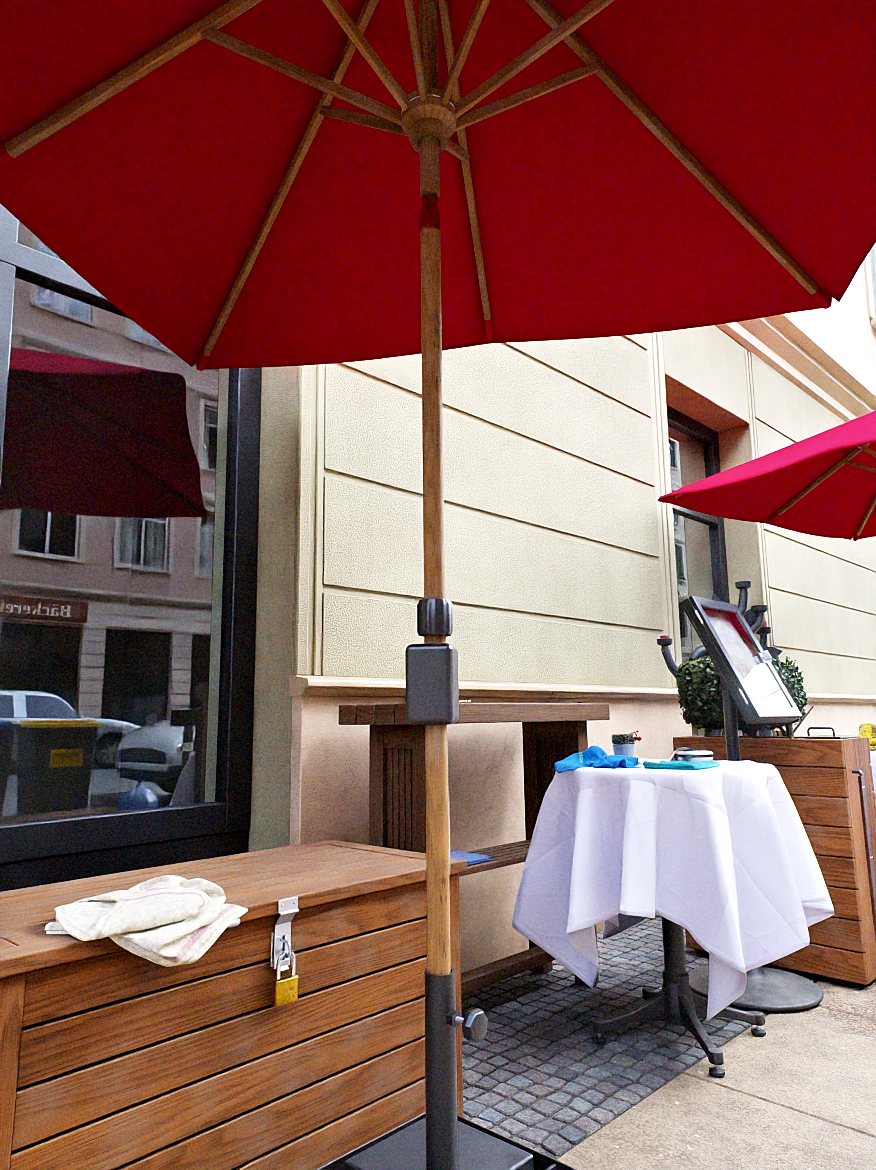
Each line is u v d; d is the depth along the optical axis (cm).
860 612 657.8
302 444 257.5
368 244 216.8
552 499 356.1
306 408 260.5
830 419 659.4
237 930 146.7
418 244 216.0
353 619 263.7
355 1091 161.3
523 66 145.7
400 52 180.4
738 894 211.6
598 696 354.4
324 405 266.8
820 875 226.6
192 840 238.5
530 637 332.2
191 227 203.4
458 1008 183.5
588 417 386.7
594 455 386.5
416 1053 173.8
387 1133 147.2
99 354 398.5
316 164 202.1
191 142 182.1
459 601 302.8
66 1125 122.9
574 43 173.6
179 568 363.0
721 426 538.8
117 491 396.3
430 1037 120.6
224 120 181.2
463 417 319.3
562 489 362.9
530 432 350.1
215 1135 139.4
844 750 276.9
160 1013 134.9
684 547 589.6
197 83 170.9
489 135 192.9
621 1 161.8
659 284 219.8
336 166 201.7
